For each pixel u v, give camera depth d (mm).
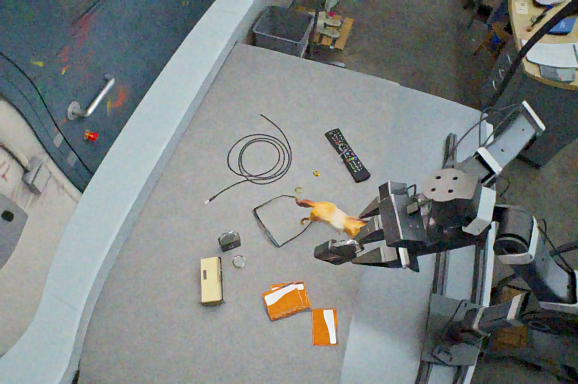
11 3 539
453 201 415
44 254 838
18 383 152
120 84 975
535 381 1477
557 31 1638
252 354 841
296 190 1053
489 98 2077
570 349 1106
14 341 768
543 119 1703
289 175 1085
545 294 432
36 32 570
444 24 2780
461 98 2338
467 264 985
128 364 801
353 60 2432
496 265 1777
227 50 284
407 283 950
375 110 1232
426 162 1144
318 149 1138
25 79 577
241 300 899
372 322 896
